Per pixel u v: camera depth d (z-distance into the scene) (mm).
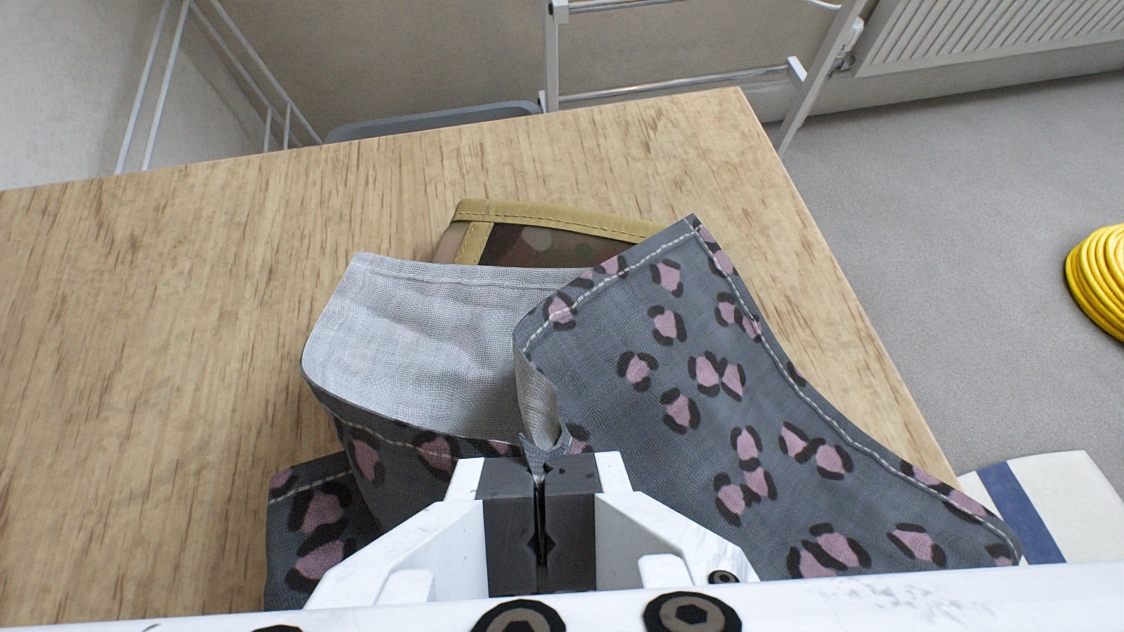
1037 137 1255
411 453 104
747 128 224
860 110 1297
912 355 971
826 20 1058
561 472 86
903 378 948
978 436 897
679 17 980
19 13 490
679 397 136
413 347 149
